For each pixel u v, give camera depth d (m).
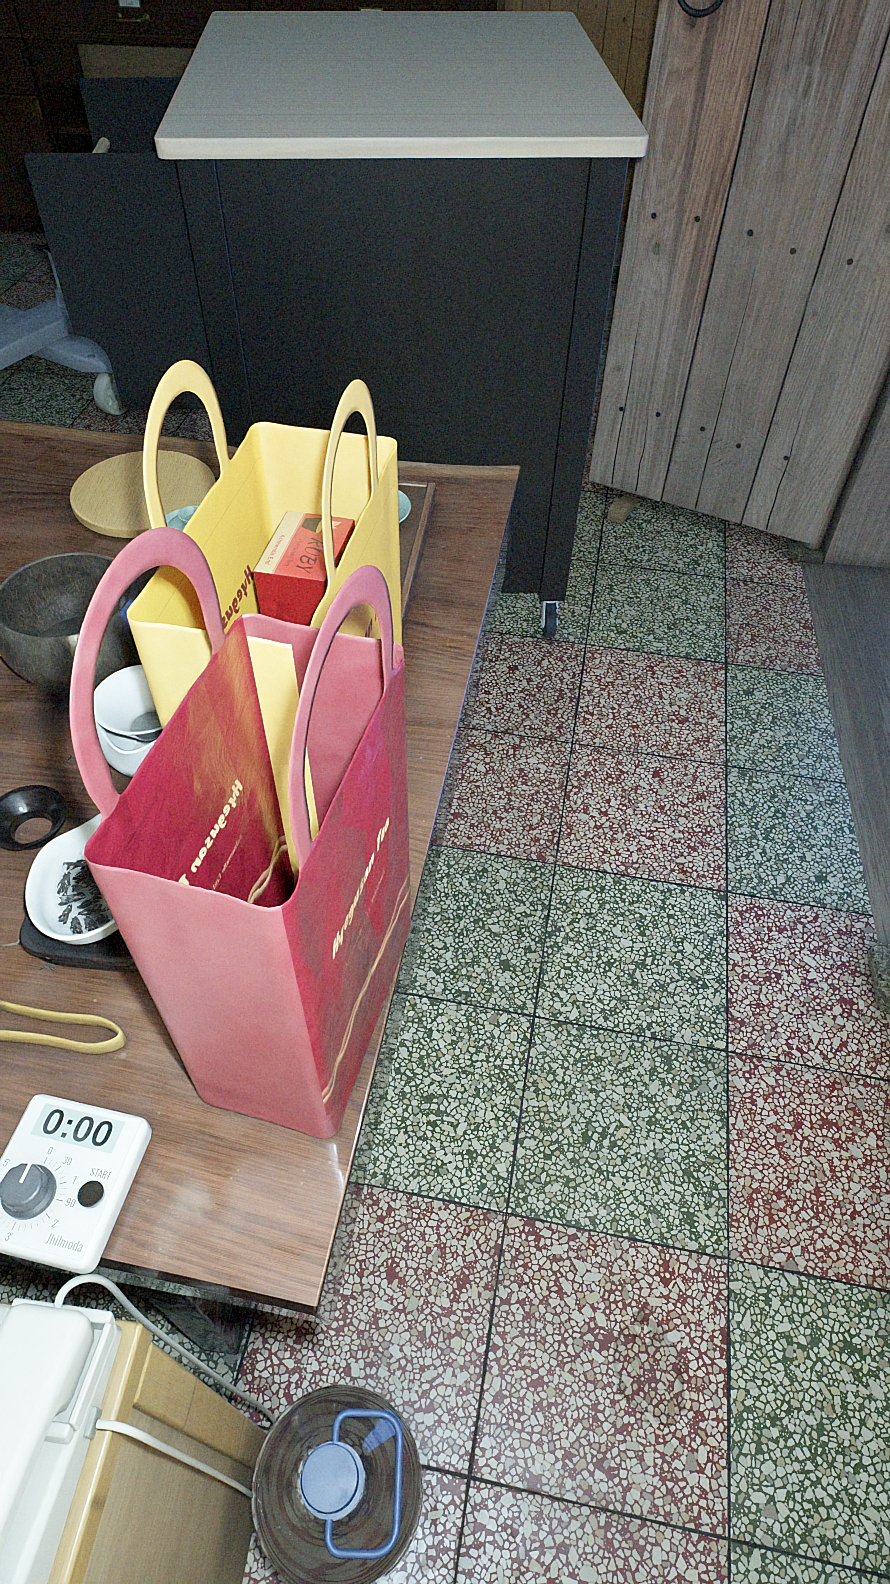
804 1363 1.162
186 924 0.407
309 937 0.418
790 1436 1.113
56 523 0.993
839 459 2.039
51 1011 0.616
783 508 2.177
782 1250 1.246
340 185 1.365
